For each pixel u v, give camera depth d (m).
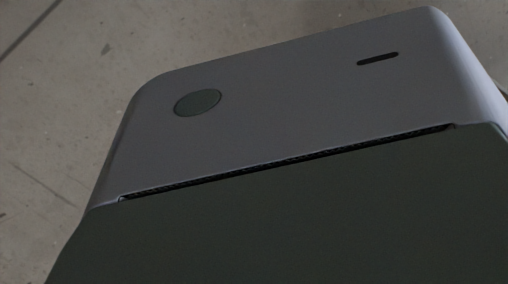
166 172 0.102
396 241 0.070
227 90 0.119
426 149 0.086
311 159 0.095
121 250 0.086
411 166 0.084
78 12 1.018
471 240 0.067
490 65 1.631
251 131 0.104
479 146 0.083
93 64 1.088
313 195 0.084
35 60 1.033
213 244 0.080
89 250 0.088
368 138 0.093
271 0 1.182
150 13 1.080
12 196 1.176
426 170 0.082
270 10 1.195
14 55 1.011
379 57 0.112
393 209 0.076
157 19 1.093
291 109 0.106
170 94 0.125
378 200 0.079
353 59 0.114
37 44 1.018
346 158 0.091
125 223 0.092
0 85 1.031
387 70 0.108
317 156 0.094
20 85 1.048
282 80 0.116
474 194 0.074
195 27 1.140
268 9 1.191
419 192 0.078
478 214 0.070
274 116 0.106
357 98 0.103
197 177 0.098
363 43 0.118
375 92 0.103
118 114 1.176
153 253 0.083
